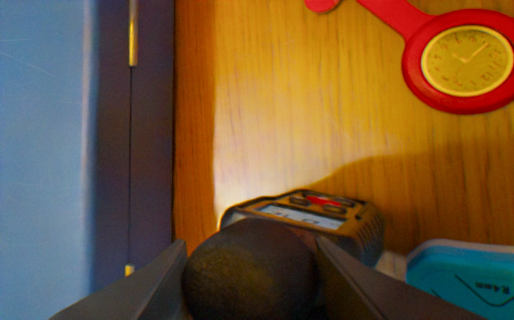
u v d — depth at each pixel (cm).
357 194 23.6
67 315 10.1
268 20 26.7
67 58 24.3
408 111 22.4
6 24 27.4
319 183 24.7
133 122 26.0
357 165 23.6
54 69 24.8
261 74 26.8
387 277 10.5
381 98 23.1
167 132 29.2
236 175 27.5
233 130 27.7
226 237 13.1
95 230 23.2
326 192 24.4
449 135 21.4
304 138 25.2
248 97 27.2
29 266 25.3
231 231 13.5
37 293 24.9
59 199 24.2
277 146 26.1
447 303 8.9
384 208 22.8
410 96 22.4
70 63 24.1
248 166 27.1
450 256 18.8
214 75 28.6
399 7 22.2
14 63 26.8
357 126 23.7
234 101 27.8
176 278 13.4
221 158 28.1
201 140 29.0
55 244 24.2
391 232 22.6
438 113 21.7
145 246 26.9
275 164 26.1
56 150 24.5
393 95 22.8
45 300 24.5
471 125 20.9
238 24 27.8
